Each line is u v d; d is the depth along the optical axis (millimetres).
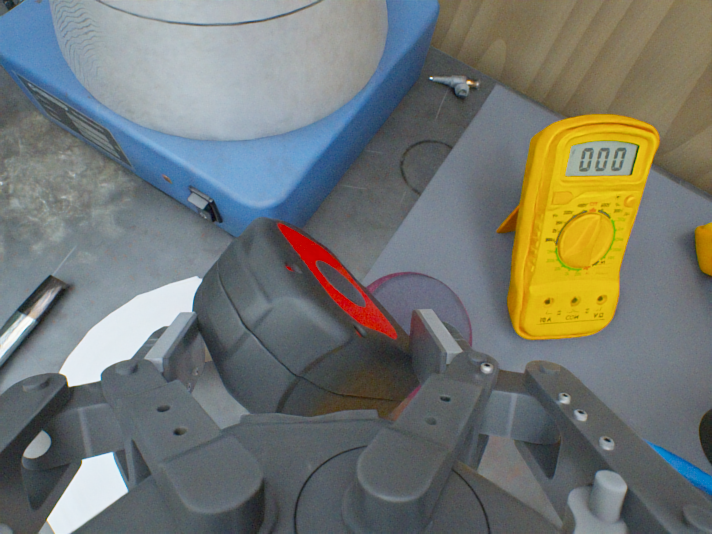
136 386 98
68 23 233
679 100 359
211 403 273
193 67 225
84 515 198
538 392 105
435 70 409
